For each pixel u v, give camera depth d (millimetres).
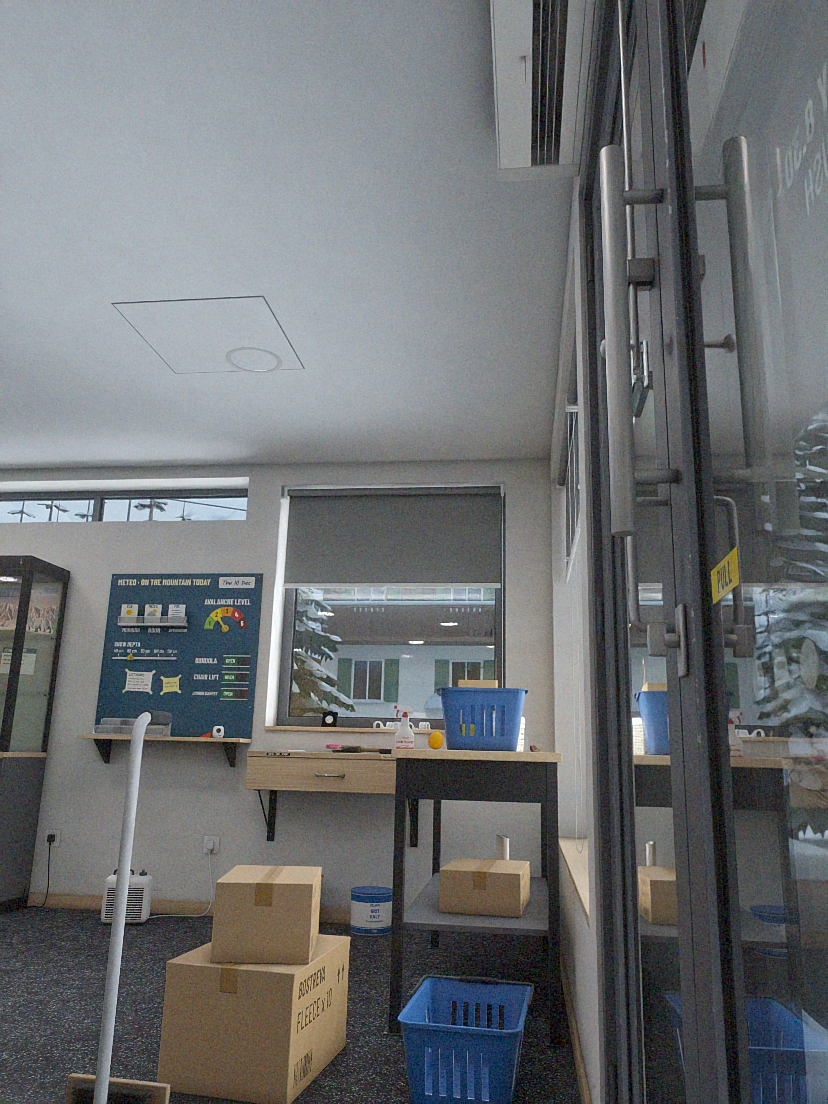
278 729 4468
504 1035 1961
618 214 1051
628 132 1204
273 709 4649
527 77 1843
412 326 3260
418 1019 2205
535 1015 2784
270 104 2158
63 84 2111
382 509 4788
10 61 2044
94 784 4547
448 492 4723
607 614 1796
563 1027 2668
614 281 1030
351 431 4342
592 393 2009
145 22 1924
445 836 4245
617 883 1661
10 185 2498
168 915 4262
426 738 4375
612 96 1685
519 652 4419
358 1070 2261
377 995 2966
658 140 1090
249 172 2415
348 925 4152
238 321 3251
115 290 3059
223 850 4373
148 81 2094
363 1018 2705
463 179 2420
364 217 2604
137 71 2064
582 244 2170
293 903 2203
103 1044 1579
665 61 1064
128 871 1660
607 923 1727
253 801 4413
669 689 1031
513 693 2824
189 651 4646
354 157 2342
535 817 4210
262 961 2167
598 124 1881
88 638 4756
